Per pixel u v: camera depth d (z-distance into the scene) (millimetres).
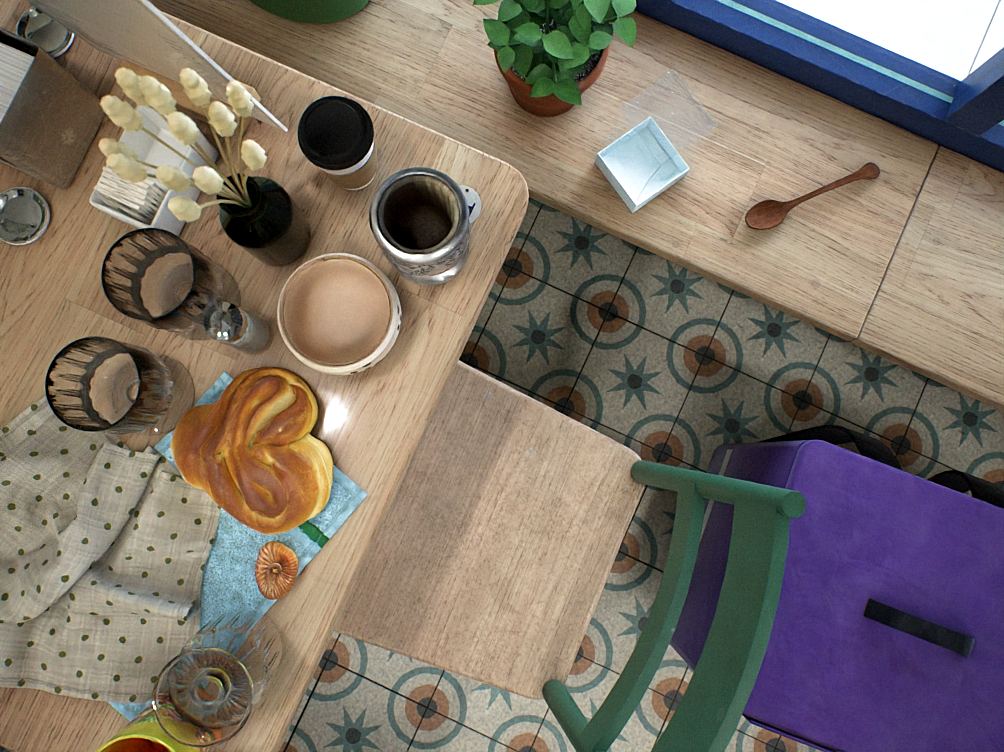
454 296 799
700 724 725
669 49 1106
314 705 1484
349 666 1491
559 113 1085
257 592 766
